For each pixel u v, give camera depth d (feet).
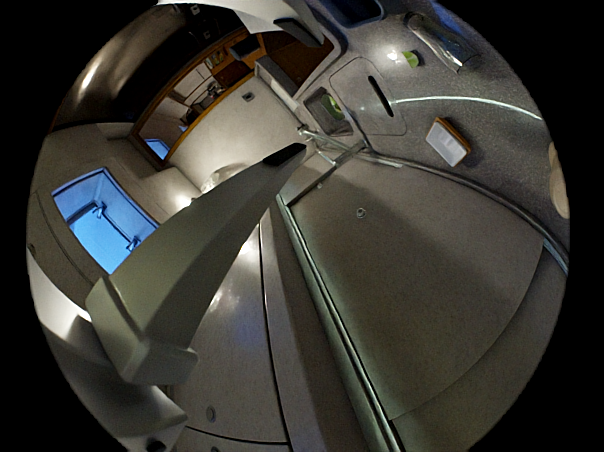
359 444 0.346
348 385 0.750
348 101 1.842
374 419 0.486
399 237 1.306
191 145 3.865
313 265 1.794
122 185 1.828
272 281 1.013
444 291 0.791
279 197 3.851
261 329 0.797
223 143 4.122
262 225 1.741
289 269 1.170
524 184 0.327
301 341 0.650
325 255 1.780
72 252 0.607
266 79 3.184
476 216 0.835
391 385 0.635
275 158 0.199
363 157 2.763
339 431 0.314
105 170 1.483
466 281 0.701
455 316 0.641
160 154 5.280
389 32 0.441
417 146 1.428
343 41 0.841
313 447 0.243
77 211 1.122
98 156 1.288
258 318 0.868
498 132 0.372
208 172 4.432
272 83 3.175
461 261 0.797
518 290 0.327
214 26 1.403
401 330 0.846
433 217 1.160
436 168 1.349
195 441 0.334
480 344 0.403
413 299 0.922
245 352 0.745
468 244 0.808
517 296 0.318
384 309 1.023
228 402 0.543
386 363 0.760
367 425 0.474
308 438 0.282
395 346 0.801
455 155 0.932
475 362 0.358
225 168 4.517
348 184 2.553
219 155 4.271
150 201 2.443
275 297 0.900
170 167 3.974
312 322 1.113
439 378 0.469
